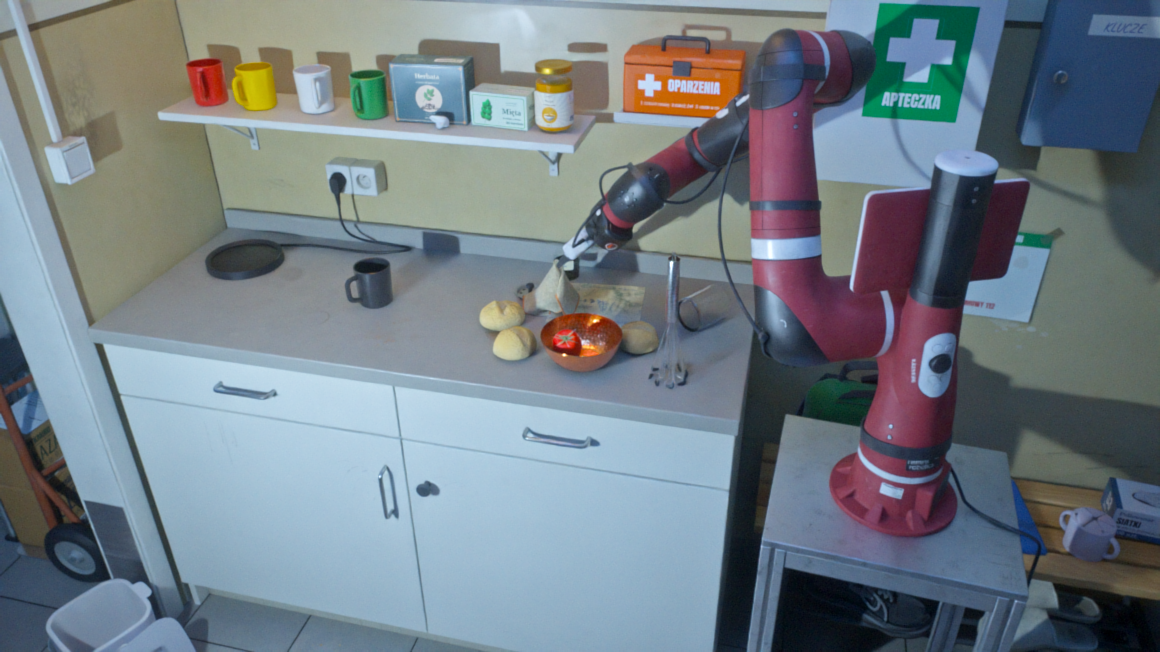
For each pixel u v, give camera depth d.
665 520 1.805
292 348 1.834
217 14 2.076
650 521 1.817
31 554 2.546
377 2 1.966
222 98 2.050
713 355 1.802
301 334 1.881
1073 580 1.875
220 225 2.352
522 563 1.972
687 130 1.940
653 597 1.925
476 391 1.728
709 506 1.759
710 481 1.726
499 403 1.758
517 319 1.876
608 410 1.673
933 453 1.398
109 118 1.928
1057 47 1.607
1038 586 2.149
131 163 2.008
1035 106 1.665
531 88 1.895
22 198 1.720
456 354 1.811
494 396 1.724
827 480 1.554
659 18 1.835
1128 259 1.847
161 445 2.072
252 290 2.049
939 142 1.677
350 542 2.080
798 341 1.351
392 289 1.990
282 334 1.882
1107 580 1.865
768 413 2.256
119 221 1.993
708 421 1.629
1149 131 1.717
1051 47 1.609
